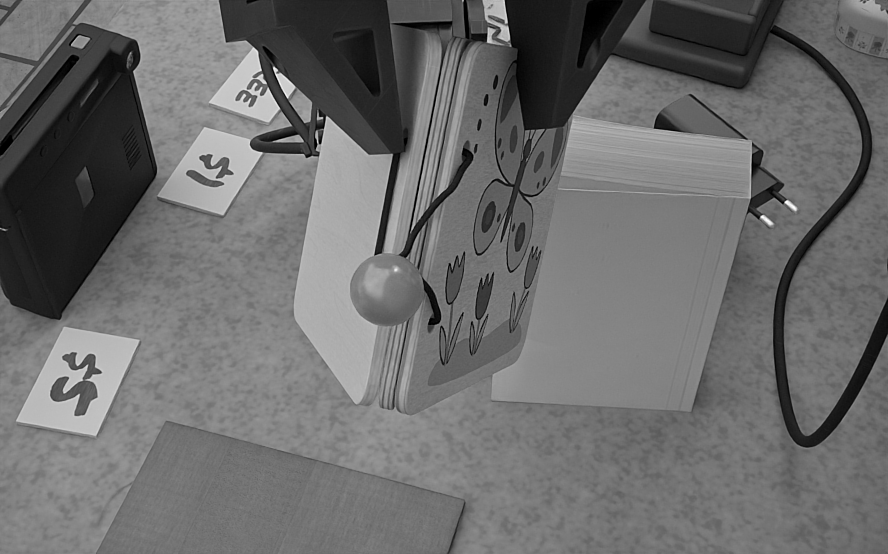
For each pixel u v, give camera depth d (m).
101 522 0.675
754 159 0.731
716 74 0.875
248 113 0.861
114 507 0.681
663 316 0.655
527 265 0.453
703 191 0.586
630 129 0.610
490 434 0.709
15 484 0.689
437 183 0.364
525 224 0.439
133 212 0.809
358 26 0.348
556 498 0.685
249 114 0.860
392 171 0.370
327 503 0.677
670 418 0.716
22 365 0.737
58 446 0.704
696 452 0.703
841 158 0.841
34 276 0.721
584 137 0.607
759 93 0.879
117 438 0.707
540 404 0.722
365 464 0.697
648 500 0.685
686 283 0.633
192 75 0.888
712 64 0.873
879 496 0.687
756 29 0.879
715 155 0.600
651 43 0.884
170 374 0.733
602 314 0.658
